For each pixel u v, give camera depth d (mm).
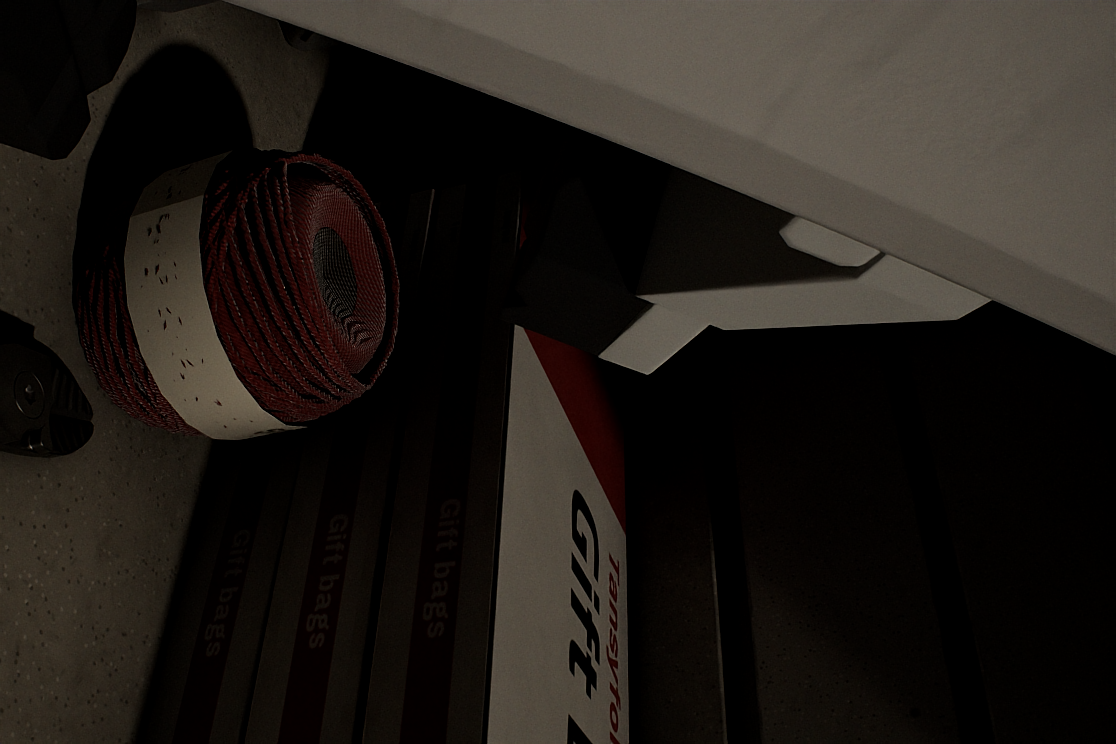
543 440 304
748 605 378
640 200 80
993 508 356
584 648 304
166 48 312
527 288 82
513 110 627
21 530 218
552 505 300
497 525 252
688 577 382
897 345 432
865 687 331
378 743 222
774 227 69
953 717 314
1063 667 310
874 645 339
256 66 369
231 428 254
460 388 285
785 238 60
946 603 351
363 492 271
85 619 232
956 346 408
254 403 243
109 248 243
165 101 307
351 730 225
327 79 430
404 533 259
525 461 283
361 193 276
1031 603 328
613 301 79
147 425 267
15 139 82
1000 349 399
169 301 232
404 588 247
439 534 254
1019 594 332
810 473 393
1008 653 320
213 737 235
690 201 77
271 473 289
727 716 344
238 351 236
